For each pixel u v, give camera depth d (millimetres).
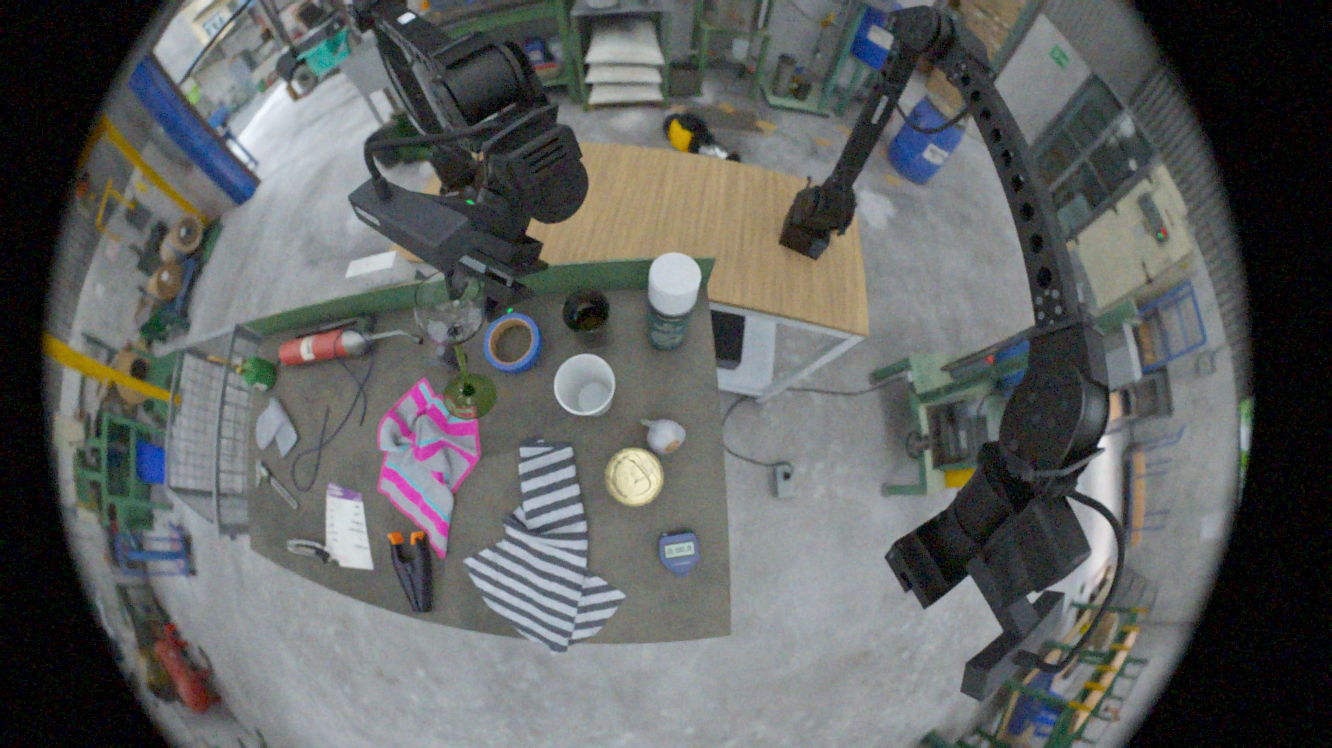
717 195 747
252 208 1910
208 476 1180
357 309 571
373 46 1304
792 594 1204
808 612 1178
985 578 155
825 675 1077
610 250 701
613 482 427
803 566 1237
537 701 1049
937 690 961
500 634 451
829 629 1148
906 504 1294
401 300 568
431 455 490
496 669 1087
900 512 1285
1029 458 127
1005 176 153
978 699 87
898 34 219
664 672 1112
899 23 208
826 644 1127
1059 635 859
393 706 946
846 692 1036
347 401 552
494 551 490
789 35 1768
